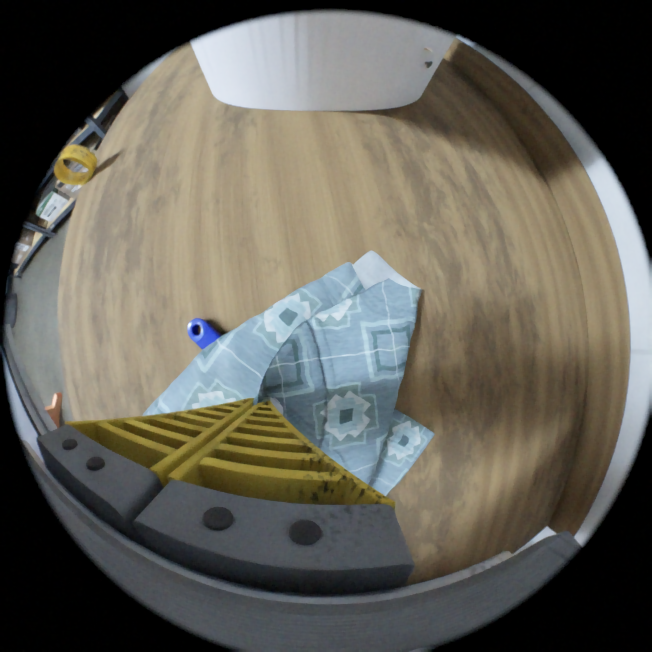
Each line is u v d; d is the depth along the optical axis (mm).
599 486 88
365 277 124
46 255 696
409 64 74
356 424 113
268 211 125
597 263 118
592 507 90
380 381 117
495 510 142
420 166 134
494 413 139
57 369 739
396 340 119
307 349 111
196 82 115
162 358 120
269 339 108
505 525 145
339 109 127
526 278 142
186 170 120
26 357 661
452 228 135
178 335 121
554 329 146
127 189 114
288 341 106
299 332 110
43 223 552
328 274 120
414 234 133
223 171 122
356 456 110
